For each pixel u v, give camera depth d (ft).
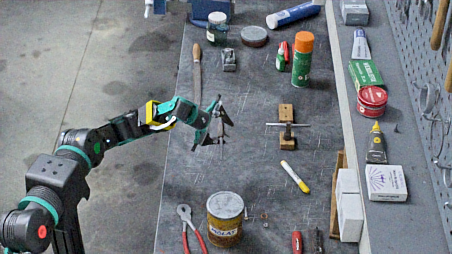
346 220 5.492
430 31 5.669
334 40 7.538
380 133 6.011
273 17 9.185
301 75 8.245
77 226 6.175
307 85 8.378
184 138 7.639
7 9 15.127
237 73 8.543
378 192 5.503
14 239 5.305
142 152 11.791
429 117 5.637
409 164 5.873
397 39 6.872
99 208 10.817
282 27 9.334
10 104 12.668
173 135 7.672
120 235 10.421
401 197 5.520
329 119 7.931
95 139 6.103
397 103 6.487
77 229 6.221
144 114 6.528
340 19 7.555
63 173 5.620
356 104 6.462
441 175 5.244
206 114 6.601
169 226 6.692
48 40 14.238
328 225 6.742
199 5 9.171
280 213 6.848
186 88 8.300
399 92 6.613
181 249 6.484
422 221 5.393
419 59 6.005
